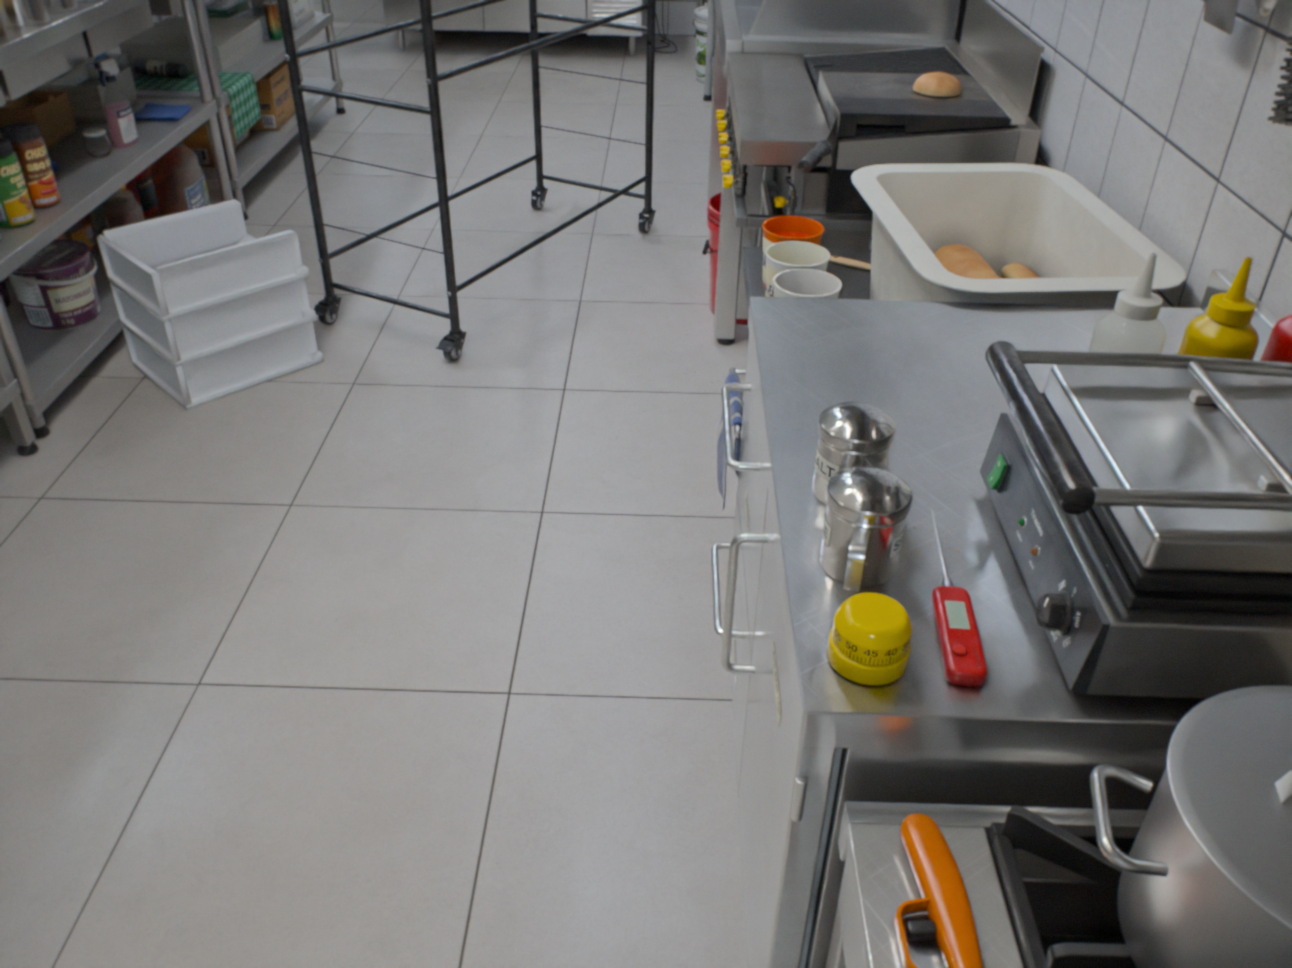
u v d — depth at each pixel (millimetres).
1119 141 1872
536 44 3113
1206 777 678
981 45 2583
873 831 867
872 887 824
